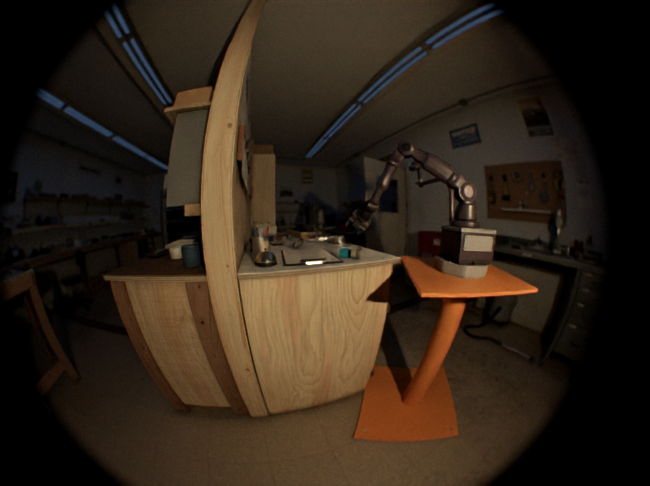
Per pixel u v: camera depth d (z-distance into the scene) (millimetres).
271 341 590
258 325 568
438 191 2054
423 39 491
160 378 476
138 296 444
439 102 1334
